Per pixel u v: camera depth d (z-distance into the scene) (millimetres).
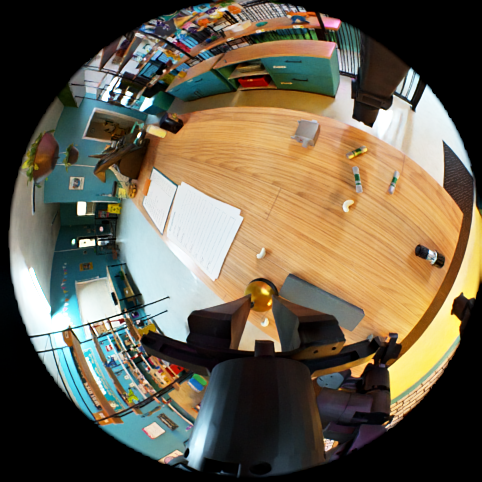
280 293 297
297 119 262
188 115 457
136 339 1388
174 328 2460
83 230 4334
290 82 835
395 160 162
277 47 462
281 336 101
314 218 275
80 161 1972
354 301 237
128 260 3660
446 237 95
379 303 204
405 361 489
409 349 510
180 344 76
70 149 668
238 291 382
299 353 60
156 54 630
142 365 1994
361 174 214
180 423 1043
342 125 212
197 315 77
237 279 380
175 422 1018
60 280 1852
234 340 88
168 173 522
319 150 251
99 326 1147
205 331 79
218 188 390
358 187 212
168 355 63
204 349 65
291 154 284
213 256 410
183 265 1993
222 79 1074
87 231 4489
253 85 1087
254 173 333
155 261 2490
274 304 132
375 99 86
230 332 77
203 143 413
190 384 1887
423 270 142
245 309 117
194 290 1920
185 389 1961
